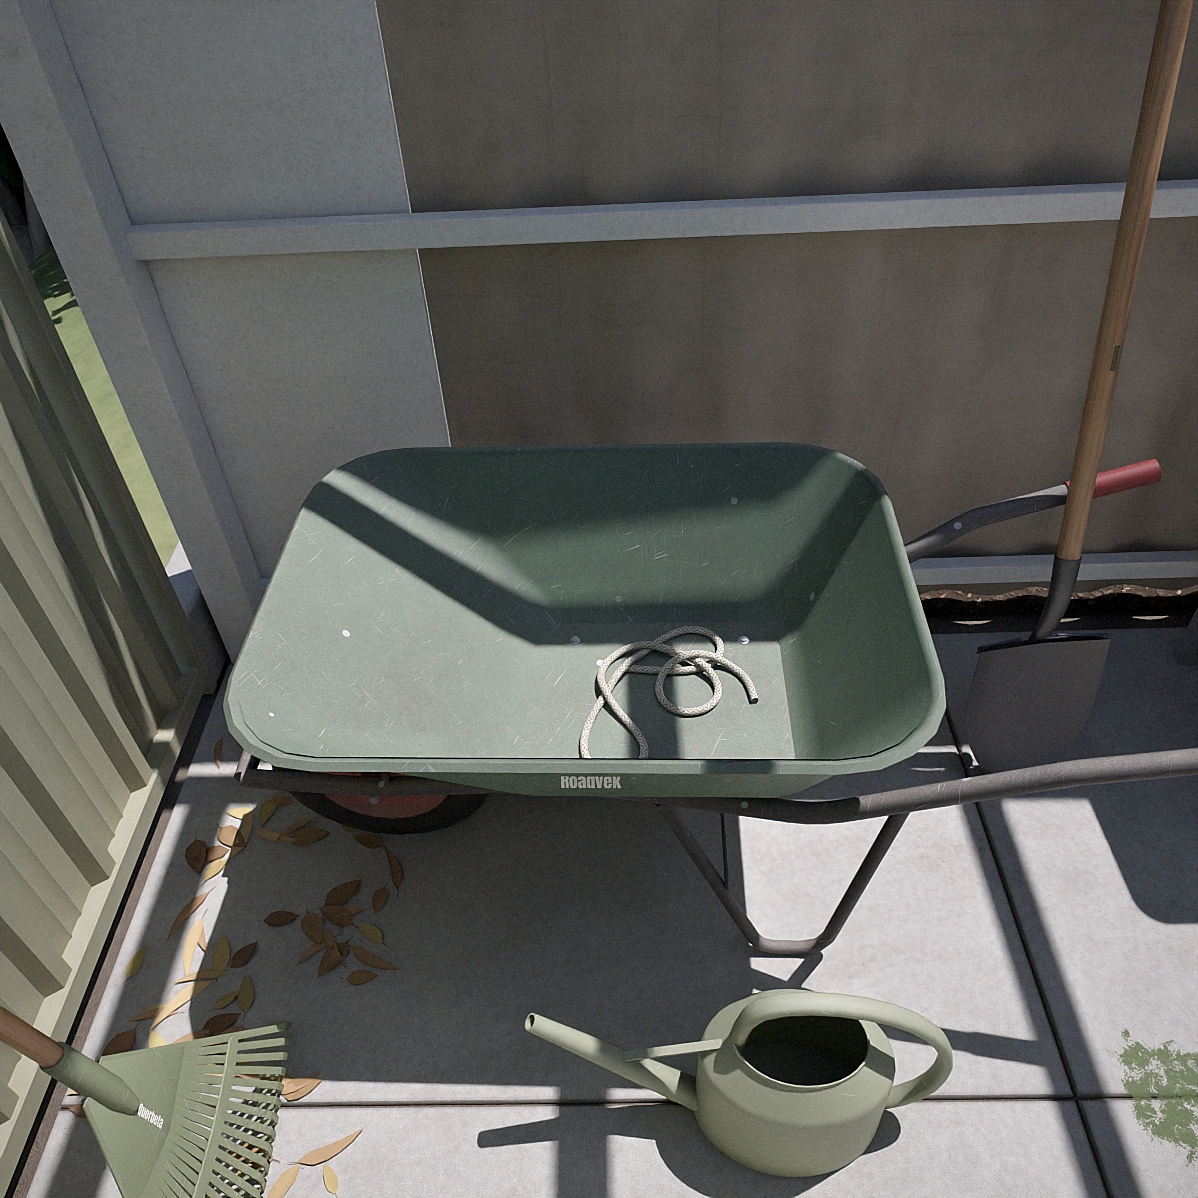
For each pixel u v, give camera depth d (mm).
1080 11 1363
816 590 1581
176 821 1833
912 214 1503
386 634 1461
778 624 1634
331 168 1499
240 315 1666
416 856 1754
